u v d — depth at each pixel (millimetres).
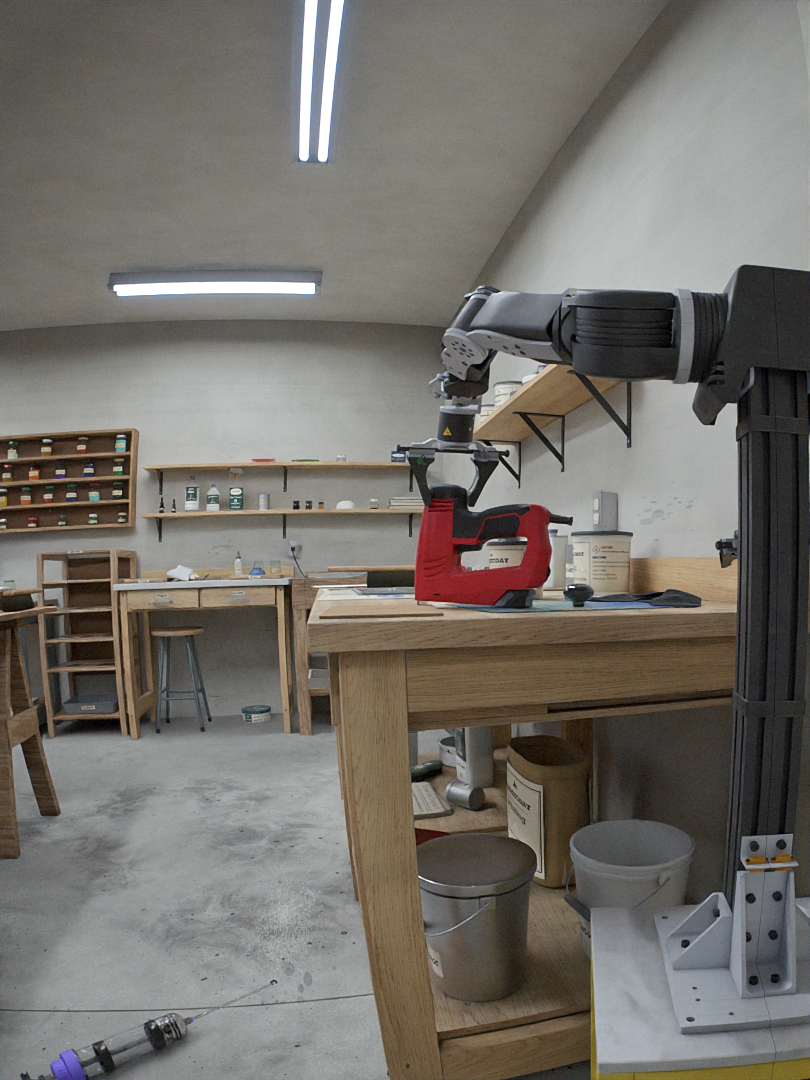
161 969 1240
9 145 1439
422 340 4142
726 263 1265
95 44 1148
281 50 1411
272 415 3814
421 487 1004
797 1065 554
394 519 4210
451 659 887
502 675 917
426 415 4217
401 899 885
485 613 950
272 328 3735
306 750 3207
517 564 1321
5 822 1613
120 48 1201
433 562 1051
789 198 1055
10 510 3151
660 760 1638
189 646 3421
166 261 2672
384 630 818
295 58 1386
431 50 1529
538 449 2431
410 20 1380
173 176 1963
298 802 2459
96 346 3267
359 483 4093
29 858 1635
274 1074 981
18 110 1290
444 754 2482
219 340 3605
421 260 3126
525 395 1893
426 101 1796
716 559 1319
